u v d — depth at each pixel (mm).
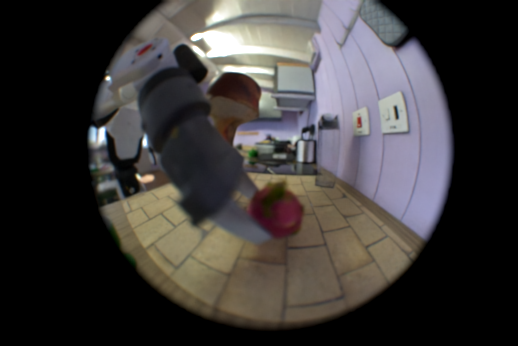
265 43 701
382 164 160
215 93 170
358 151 275
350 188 279
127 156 145
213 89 172
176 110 59
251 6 245
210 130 104
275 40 634
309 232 129
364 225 103
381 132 164
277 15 328
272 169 564
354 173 288
